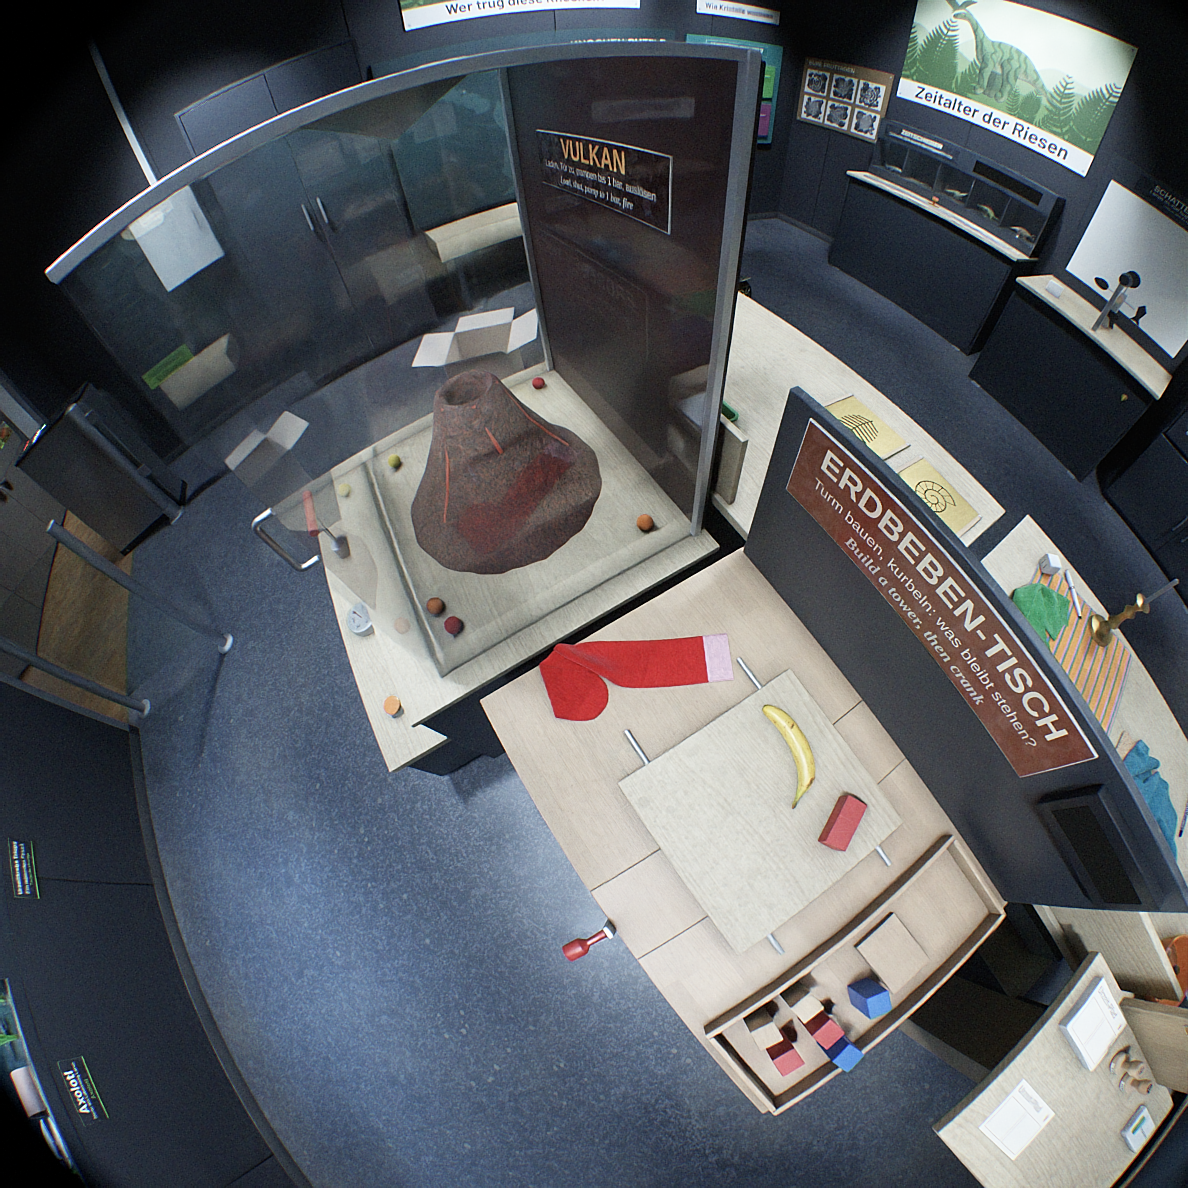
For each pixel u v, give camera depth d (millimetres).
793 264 2954
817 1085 493
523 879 1280
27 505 1549
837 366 1286
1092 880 404
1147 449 1622
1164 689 1513
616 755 783
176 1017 737
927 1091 907
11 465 1364
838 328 2532
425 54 1204
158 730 1383
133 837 1056
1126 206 1155
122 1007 558
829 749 758
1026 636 429
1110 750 365
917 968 594
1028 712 461
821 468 608
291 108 936
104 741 1120
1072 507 1977
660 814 714
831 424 550
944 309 2459
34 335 838
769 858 682
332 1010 1011
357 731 1457
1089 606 881
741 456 892
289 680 1526
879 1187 727
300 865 1231
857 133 2243
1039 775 480
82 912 633
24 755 665
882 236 2468
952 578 494
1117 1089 294
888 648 682
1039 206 1547
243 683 1509
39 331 854
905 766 770
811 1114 914
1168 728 738
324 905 1180
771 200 3281
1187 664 1567
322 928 1143
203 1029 807
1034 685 438
